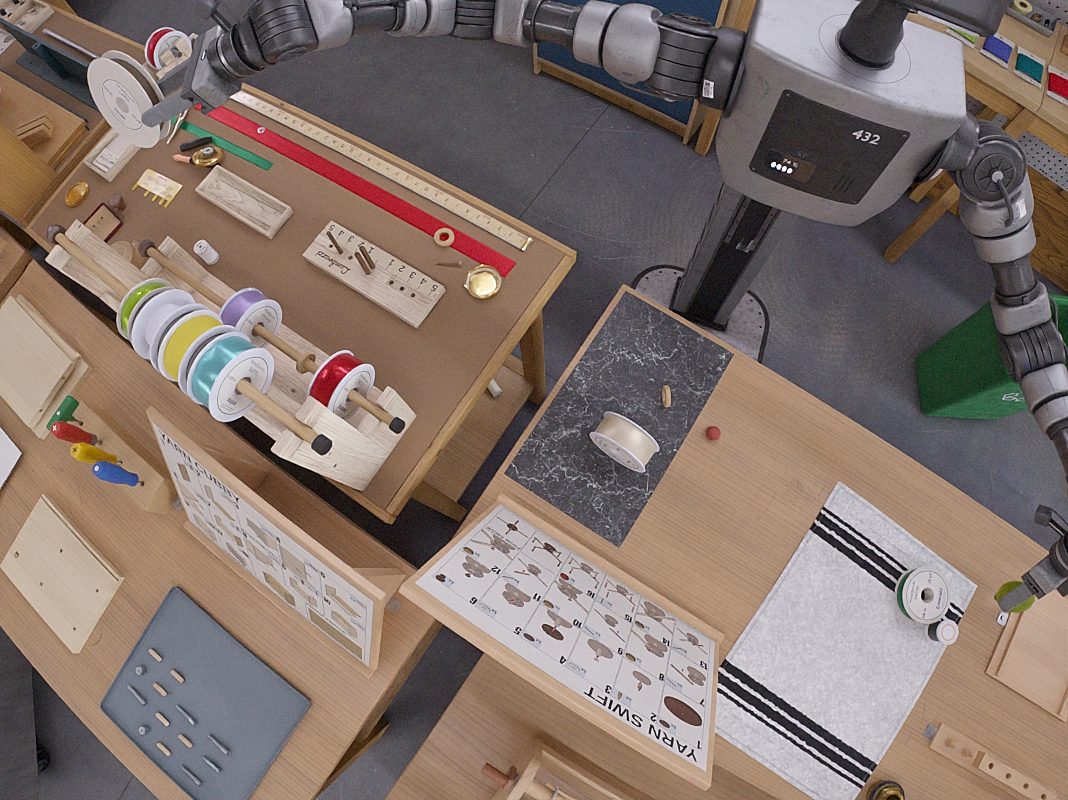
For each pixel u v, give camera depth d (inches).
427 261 43.59
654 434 41.13
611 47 28.94
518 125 89.48
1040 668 35.16
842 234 82.90
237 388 28.23
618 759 39.57
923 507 39.08
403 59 94.46
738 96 28.68
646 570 38.70
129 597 38.87
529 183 86.38
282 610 37.35
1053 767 33.33
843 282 80.75
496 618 28.63
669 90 29.07
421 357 41.53
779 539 38.93
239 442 41.87
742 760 35.07
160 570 39.40
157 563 39.54
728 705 36.03
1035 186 69.44
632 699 27.77
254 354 28.18
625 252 82.77
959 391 66.10
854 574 37.98
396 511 39.07
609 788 37.94
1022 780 32.42
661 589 38.33
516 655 26.94
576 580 35.23
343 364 34.54
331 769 35.68
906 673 35.93
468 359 41.38
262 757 35.68
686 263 82.07
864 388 76.42
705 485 40.10
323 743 36.07
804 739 35.16
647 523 39.54
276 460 76.08
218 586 39.05
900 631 36.74
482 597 29.58
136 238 45.39
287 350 36.20
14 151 44.52
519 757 39.82
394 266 42.53
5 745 56.94
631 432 36.97
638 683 29.11
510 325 41.98
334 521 40.14
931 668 35.90
